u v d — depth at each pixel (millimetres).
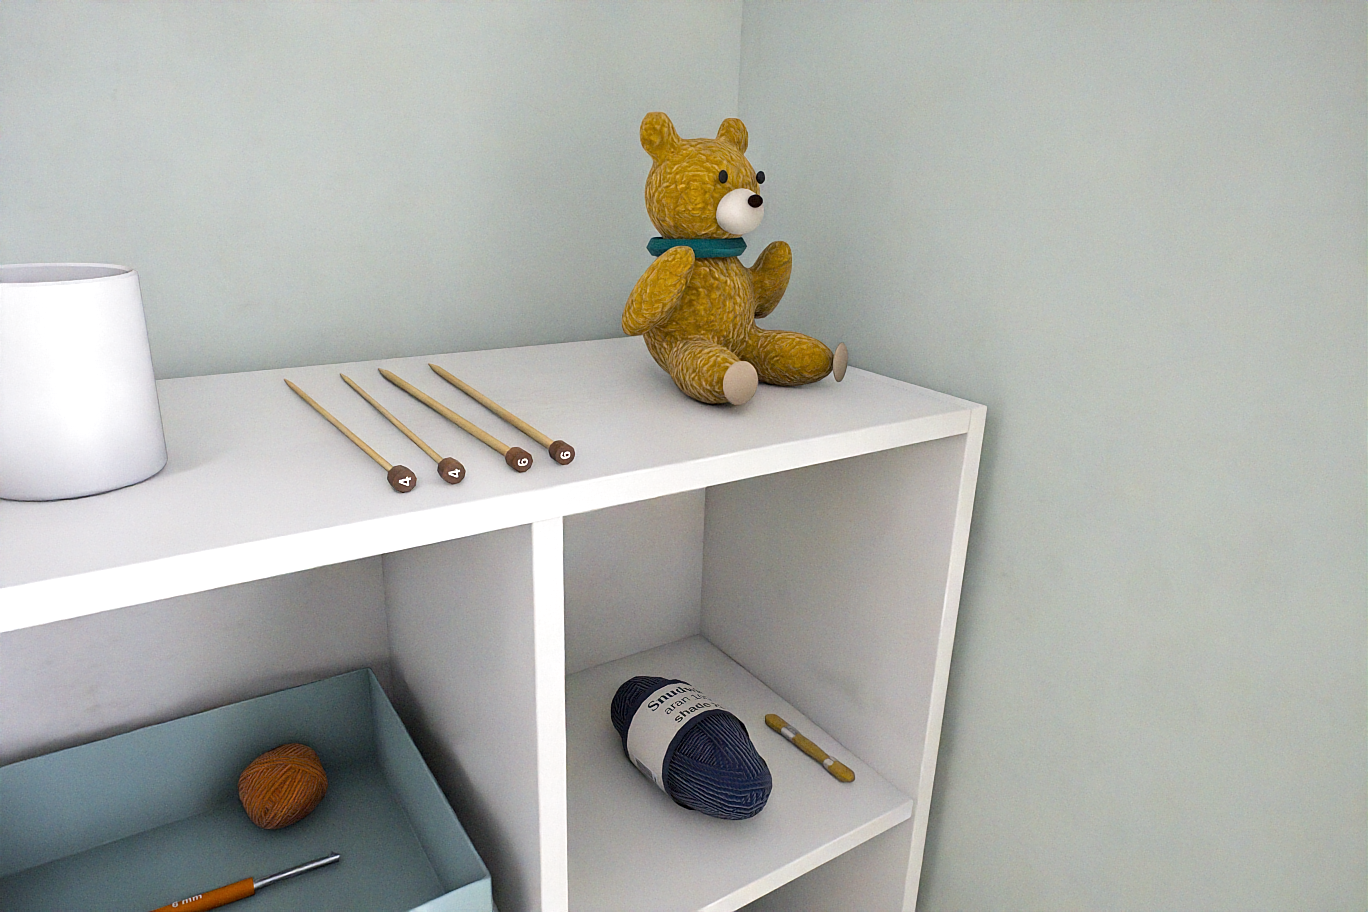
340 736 742
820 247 798
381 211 709
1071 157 586
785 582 843
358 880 634
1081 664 637
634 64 794
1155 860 611
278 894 620
